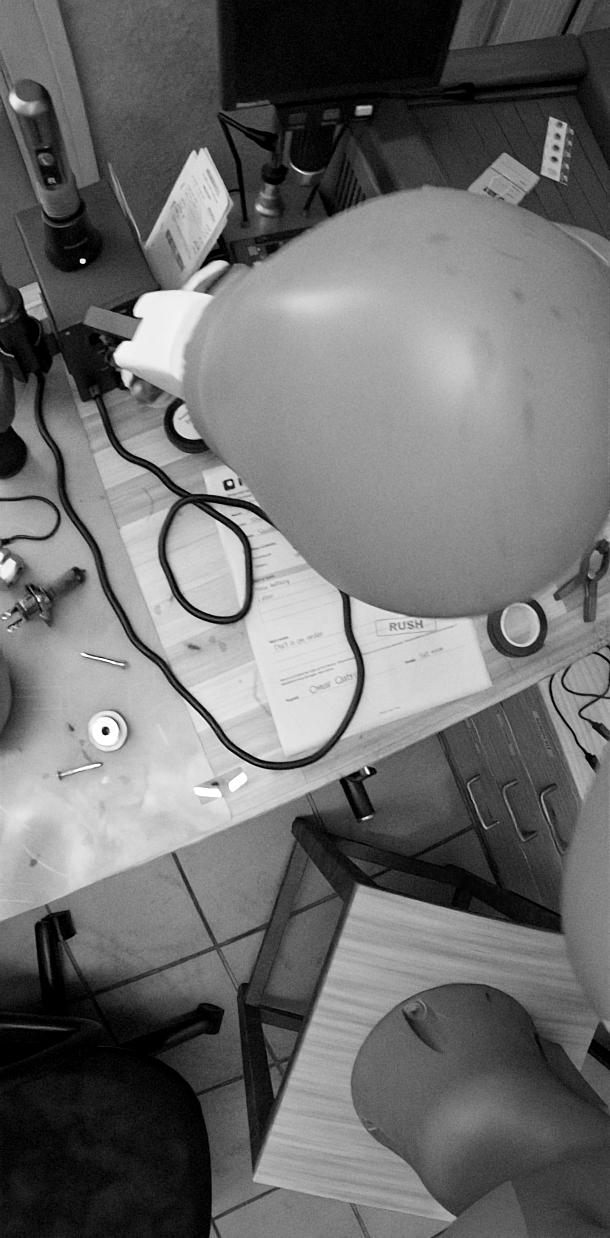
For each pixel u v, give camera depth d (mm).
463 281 142
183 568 677
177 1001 1369
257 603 683
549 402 150
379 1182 726
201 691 665
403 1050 690
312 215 713
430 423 149
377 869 1466
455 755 1427
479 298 142
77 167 727
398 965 765
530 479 155
